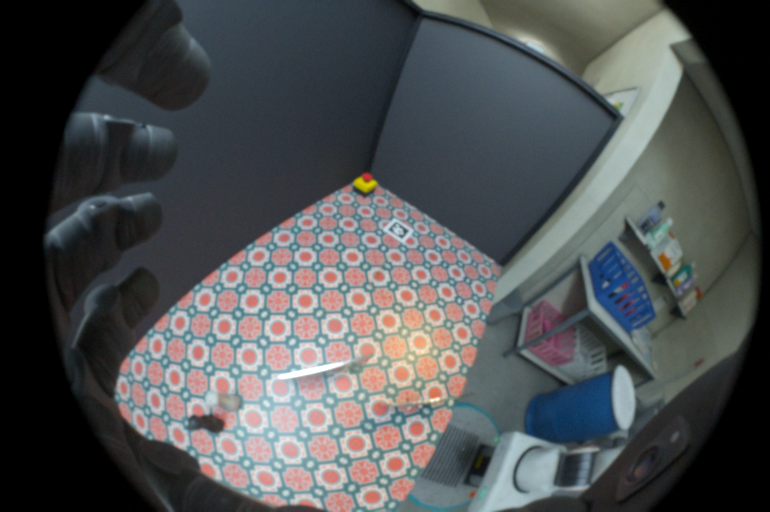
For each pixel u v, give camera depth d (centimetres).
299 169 56.4
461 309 65.8
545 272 147.1
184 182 26.1
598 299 89.9
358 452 32.2
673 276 70.3
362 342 49.7
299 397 36.3
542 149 54.4
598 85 80.1
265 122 36.2
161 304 29.5
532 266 94.5
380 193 91.1
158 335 27.4
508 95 50.2
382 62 51.9
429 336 56.4
